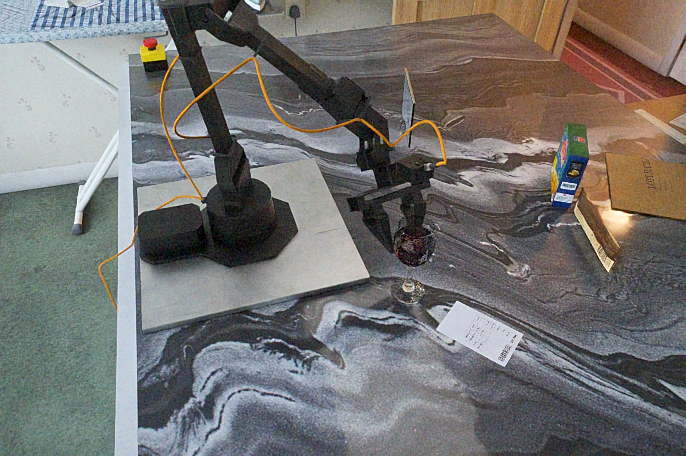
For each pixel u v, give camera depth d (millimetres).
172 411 770
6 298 2095
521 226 1075
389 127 1359
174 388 797
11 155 2492
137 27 1866
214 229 982
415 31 1828
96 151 2592
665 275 977
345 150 1279
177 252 980
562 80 1556
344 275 951
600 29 4011
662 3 3488
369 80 1554
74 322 2008
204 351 846
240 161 973
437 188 1169
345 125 862
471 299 930
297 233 1034
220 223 961
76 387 1805
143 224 970
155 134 1326
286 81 1546
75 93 2384
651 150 1283
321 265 970
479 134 1336
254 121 1377
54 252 2286
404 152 1274
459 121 1383
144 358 836
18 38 1791
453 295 937
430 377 813
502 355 843
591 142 1309
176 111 1411
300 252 995
